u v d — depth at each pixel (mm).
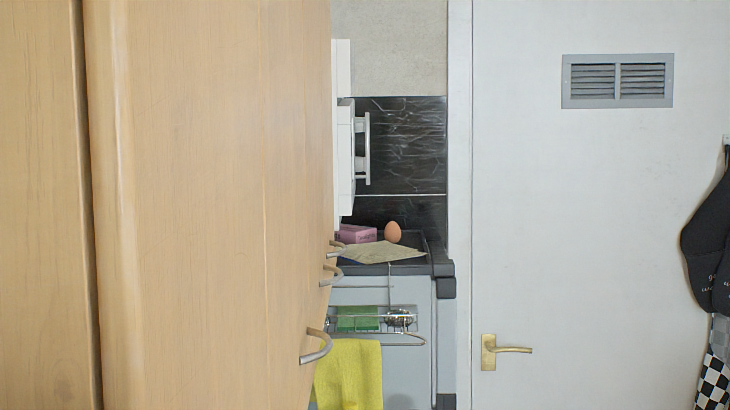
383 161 2668
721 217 2626
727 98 2644
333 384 2121
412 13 2620
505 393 2767
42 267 395
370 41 2631
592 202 2688
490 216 2696
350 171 2184
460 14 2603
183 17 499
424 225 2692
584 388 2763
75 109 386
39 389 403
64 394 403
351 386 2121
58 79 385
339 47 2132
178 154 483
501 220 2697
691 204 2686
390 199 2683
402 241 2515
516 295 2727
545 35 2625
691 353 2746
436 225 2692
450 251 2695
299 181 1227
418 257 2310
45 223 393
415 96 2642
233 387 656
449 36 2612
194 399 518
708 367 2711
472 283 2723
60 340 400
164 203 450
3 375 402
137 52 402
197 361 527
